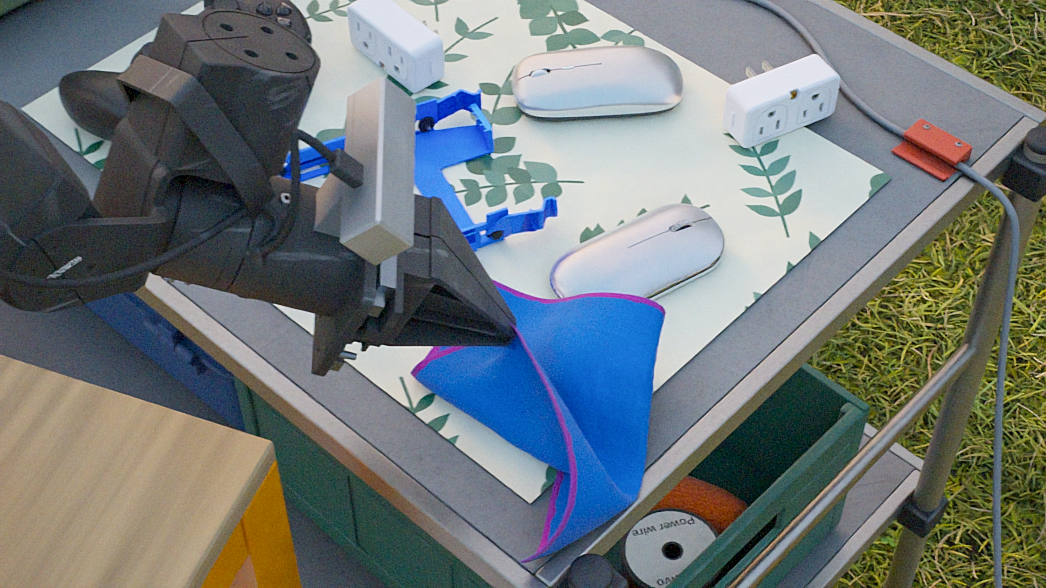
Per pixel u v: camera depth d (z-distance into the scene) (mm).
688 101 1070
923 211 1006
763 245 984
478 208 1005
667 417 900
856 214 1003
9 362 877
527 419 874
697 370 922
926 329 1722
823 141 1044
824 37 1115
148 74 718
